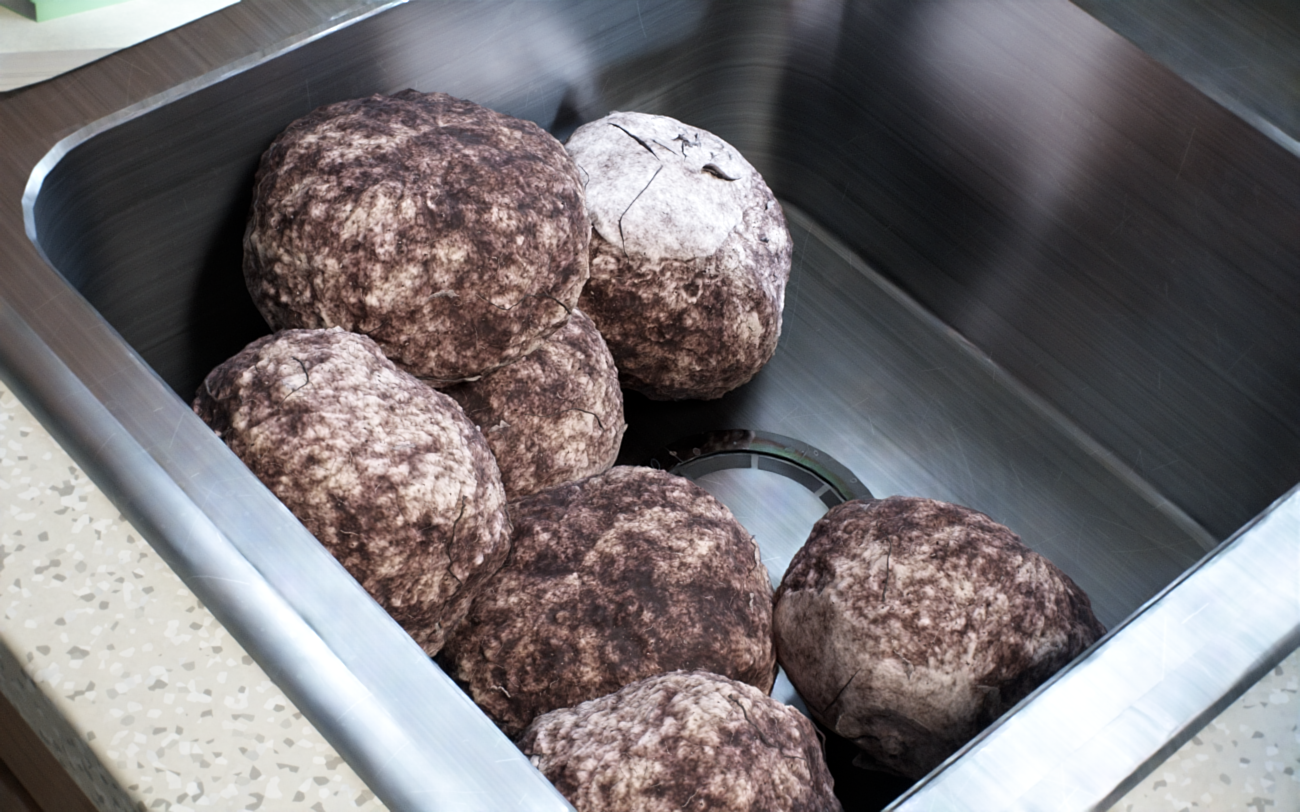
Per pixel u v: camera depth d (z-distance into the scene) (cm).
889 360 97.5
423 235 74.3
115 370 67.0
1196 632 64.8
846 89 97.9
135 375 67.0
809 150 101.2
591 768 67.4
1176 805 60.8
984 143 93.0
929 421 95.2
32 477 64.1
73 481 64.2
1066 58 87.8
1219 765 61.9
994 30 90.0
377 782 58.1
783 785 68.0
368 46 81.6
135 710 59.1
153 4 96.2
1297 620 65.4
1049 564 76.3
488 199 75.3
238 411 70.0
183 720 59.0
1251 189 83.6
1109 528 92.2
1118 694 62.9
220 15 79.3
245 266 78.6
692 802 66.5
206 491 64.2
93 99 75.4
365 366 71.7
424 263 74.3
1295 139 81.6
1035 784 60.5
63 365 66.9
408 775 58.2
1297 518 68.4
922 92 94.5
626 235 86.5
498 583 77.1
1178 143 85.3
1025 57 89.4
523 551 77.4
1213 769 61.8
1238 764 62.0
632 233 86.6
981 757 60.9
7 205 71.4
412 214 74.2
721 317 88.3
